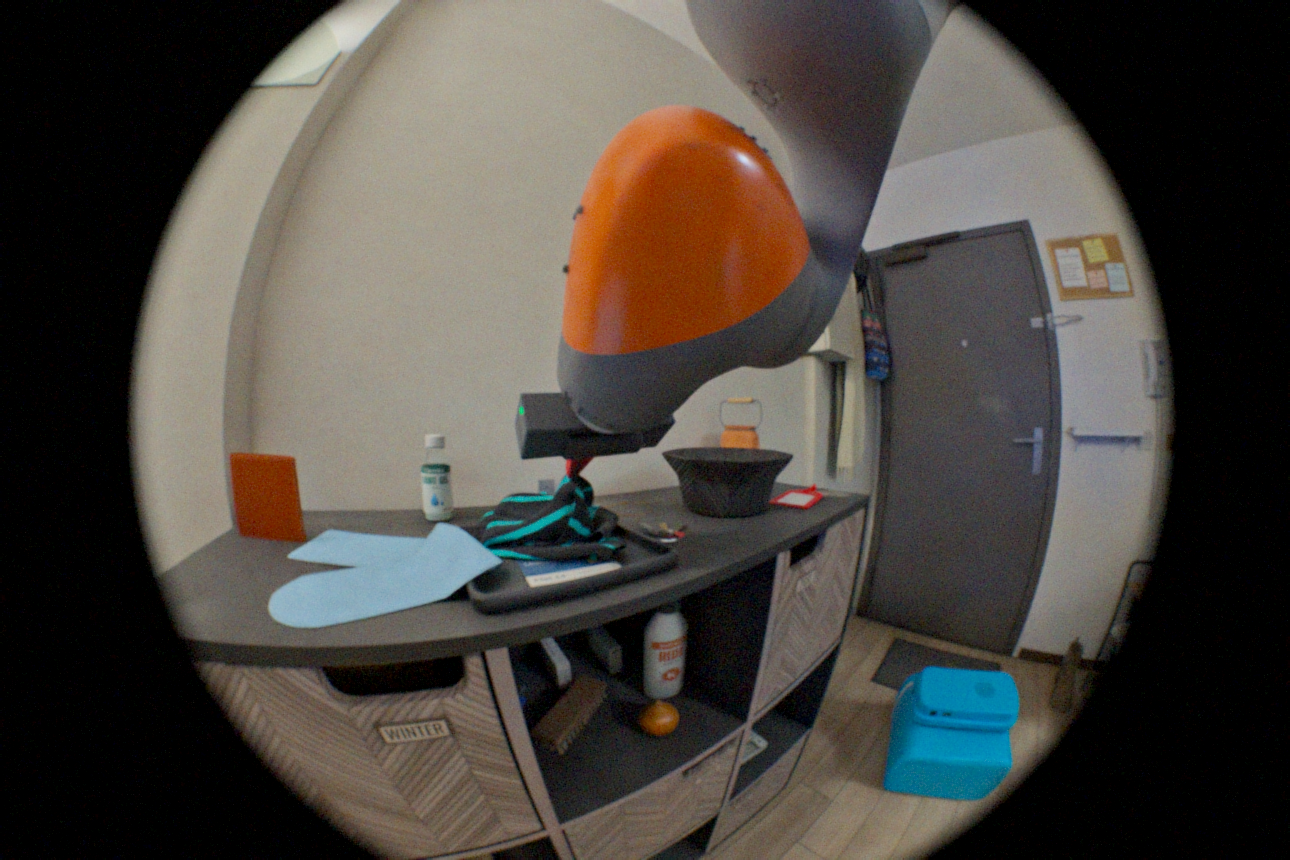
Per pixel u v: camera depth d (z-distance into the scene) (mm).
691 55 782
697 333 149
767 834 396
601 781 252
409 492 420
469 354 477
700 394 763
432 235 423
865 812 378
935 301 1207
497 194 480
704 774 309
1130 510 401
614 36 591
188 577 80
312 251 304
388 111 325
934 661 919
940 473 1210
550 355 558
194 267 140
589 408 216
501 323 506
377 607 162
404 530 322
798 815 437
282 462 211
